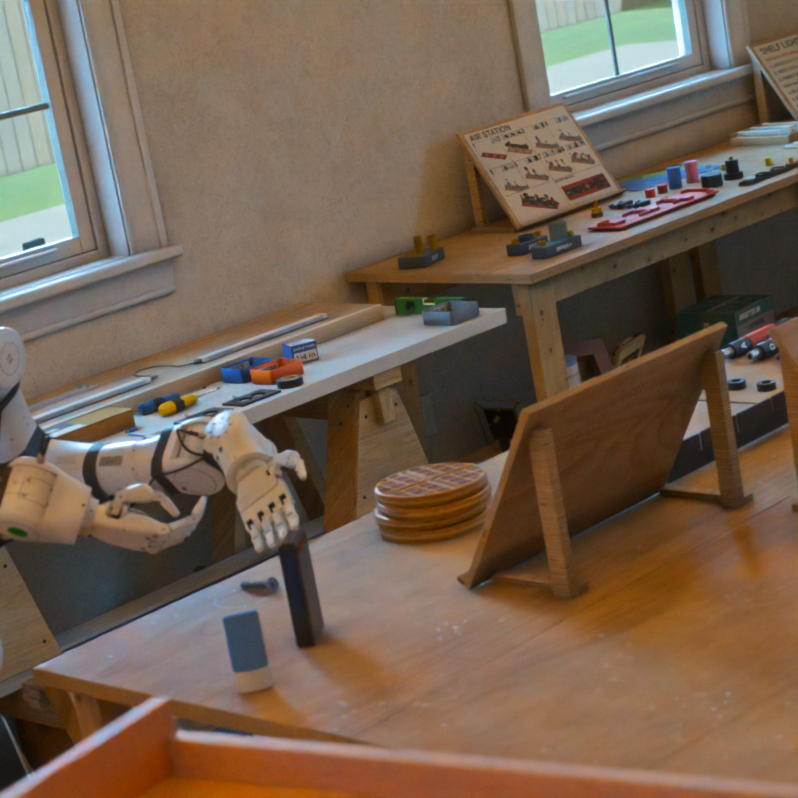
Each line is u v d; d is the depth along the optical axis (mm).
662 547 3157
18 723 4996
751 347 4181
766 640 2738
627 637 2831
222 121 5489
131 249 5293
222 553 5367
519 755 2523
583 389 3013
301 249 5695
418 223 5994
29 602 4417
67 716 4571
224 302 5518
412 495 3370
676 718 2549
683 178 6334
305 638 2996
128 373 5135
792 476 3381
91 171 5303
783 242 7196
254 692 2869
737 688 2605
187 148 5413
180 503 5445
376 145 5870
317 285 5740
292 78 5648
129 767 1873
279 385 4868
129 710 3122
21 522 2913
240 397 4836
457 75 6078
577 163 6187
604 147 6519
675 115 6750
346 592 3205
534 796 1713
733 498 3274
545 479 2977
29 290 5050
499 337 6244
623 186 6370
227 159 5506
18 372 3306
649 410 3208
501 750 2546
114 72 5228
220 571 5214
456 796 1755
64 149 5254
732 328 6160
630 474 3291
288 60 5636
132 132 5271
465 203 6122
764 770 2372
